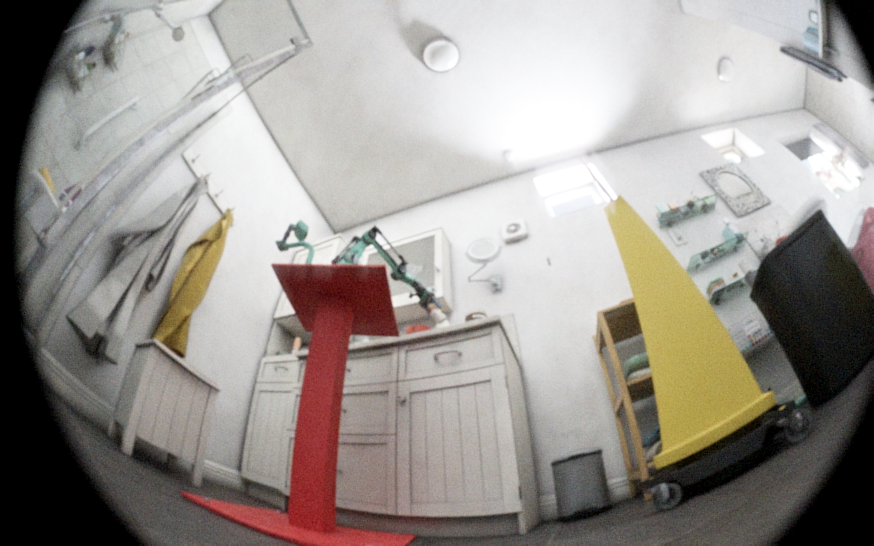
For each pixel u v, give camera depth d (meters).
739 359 0.454
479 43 1.937
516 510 0.666
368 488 0.835
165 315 0.960
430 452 0.906
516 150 2.525
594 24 1.797
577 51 1.959
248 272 1.733
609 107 2.260
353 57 1.935
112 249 0.757
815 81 1.457
